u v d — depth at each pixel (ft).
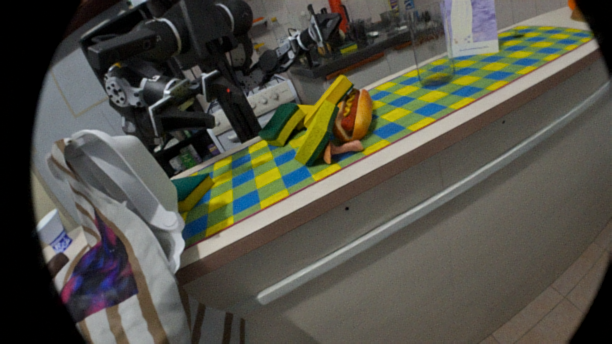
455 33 1.859
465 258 1.723
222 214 1.160
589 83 1.526
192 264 0.949
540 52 1.499
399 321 1.756
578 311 2.387
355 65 4.271
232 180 1.433
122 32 4.803
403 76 1.968
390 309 1.650
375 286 1.492
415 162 1.116
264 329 1.328
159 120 1.098
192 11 2.015
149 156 0.900
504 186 1.559
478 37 1.775
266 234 1.006
